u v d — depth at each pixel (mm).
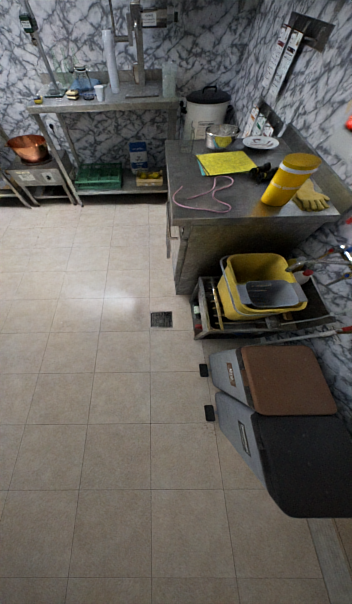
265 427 600
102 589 822
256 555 859
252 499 948
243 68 1378
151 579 833
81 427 1112
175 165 854
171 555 865
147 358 1296
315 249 806
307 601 795
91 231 1924
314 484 533
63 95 1325
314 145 793
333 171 699
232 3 1168
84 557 868
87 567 853
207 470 1006
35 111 1283
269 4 1058
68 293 1567
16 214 2083
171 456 1037
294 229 752
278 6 985
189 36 1284
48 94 1329
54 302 1528
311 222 705
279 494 526
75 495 970
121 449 1057
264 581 823
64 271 1680
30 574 847
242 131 1426
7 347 1356
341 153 288
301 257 816
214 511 930
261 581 823
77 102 1272
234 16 1212
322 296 775
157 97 1284
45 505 954
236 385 801
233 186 766
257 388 654
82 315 1466
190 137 1612
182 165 853
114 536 897
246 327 1129
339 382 717
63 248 1817
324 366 781
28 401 1184
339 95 681
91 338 1375
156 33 1271
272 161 852
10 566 860
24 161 1759
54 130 1785
